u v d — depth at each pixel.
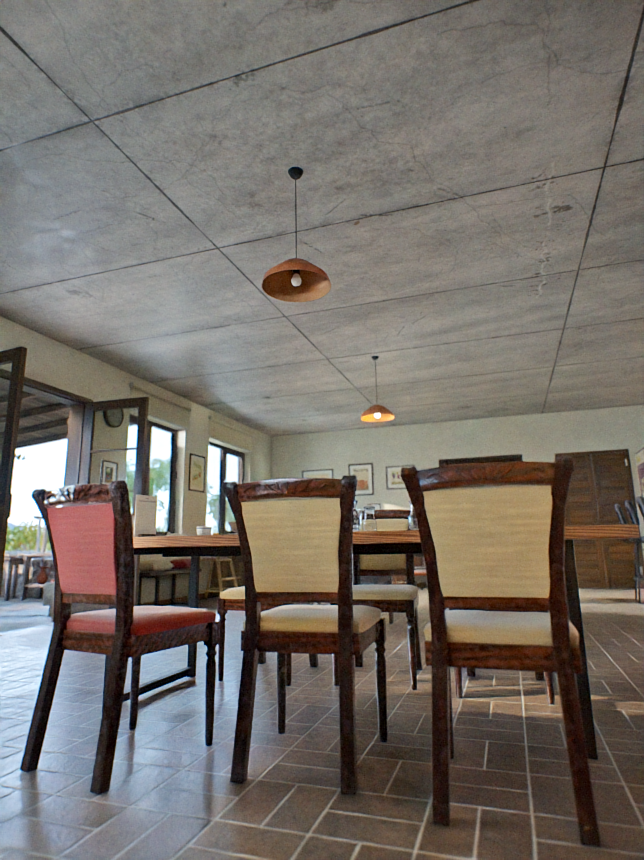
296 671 3.113
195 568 3.137
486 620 1.615
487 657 1.490
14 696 2.680
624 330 5.481
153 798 1.557
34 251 3.851
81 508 1.844
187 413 7.679
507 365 6.498
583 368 6.659
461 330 5.409
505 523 1.485
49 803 1.537
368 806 1.488
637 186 3.258
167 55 2.340
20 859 1.260
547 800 1.504
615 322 5.276
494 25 2.230
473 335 5.544
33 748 1.769
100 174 3.074
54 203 3.323
